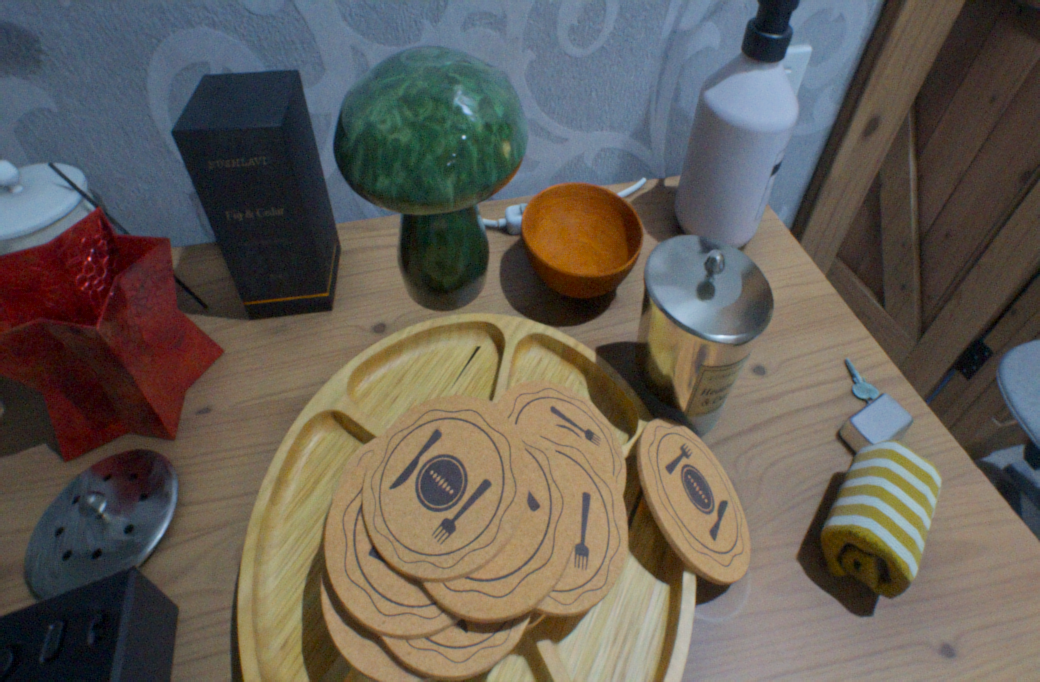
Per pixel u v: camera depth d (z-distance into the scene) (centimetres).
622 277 44.6
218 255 52.0
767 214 57.9
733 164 46.7
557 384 37.7
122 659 25.5
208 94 38.8
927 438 40.4
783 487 37.6
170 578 32.9
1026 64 118.4
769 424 40.9
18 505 35.8
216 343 43.5
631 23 52.1
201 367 42.5
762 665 30.5
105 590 27.1
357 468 29.9
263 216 40.4
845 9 56.6
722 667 30.4
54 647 25.4
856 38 59.1
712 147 47.2
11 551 33.9
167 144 48.7
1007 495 133.8
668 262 35.8
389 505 27.8
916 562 29.9
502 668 28.9
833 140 66.3
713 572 30.5
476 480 28.6
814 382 43.5
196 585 32.7
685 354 33.8
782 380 43.6
